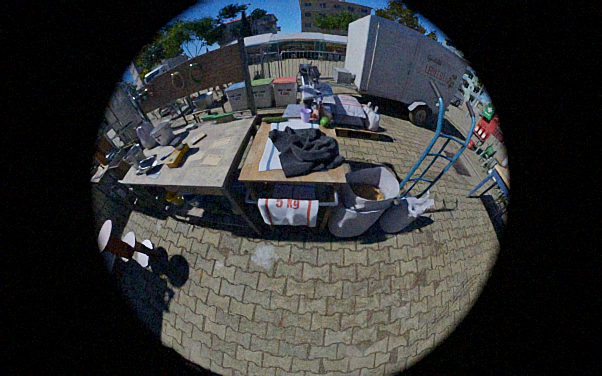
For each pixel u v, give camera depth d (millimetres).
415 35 1067
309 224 737
